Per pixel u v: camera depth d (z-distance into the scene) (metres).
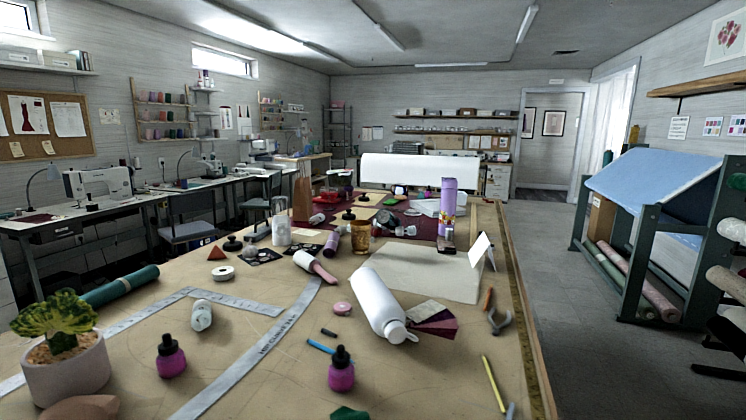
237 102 4.483
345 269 1.140
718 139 2.459
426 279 1.073
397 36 3.912
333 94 7.144
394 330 0.710
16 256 2.368
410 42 4.186
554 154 7.395
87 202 2.618
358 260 1.218
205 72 3.782
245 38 4.058
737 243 1.683
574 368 1.923
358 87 6.943
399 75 6.633
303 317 0.852
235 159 4.549
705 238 2.125
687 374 1.862
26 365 0.531
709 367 1.874
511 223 4.863
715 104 2.518
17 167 2.332
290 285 1.021
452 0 2.749
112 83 2.918
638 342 2.157
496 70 6.082
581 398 1.704
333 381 0.607
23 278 2.418
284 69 5.466
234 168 4.358
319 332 0.791
